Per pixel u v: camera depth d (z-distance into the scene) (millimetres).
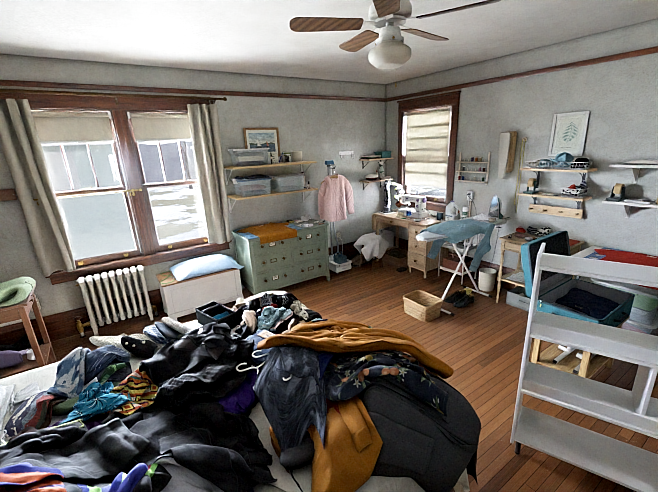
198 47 2836
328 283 4517
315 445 1274
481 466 1921
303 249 4245
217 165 3801
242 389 1612
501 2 2170
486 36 2888
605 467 1744
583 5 2292
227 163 4019
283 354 1591
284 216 4606
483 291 4085
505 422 2208
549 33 2890
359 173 5169
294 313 2294
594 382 1866
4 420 1578
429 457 1233
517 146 3697
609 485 1792
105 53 2901
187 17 2185
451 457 1276
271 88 4116
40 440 1224
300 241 4193
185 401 1456
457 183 4407
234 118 3949
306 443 1306
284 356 1575
